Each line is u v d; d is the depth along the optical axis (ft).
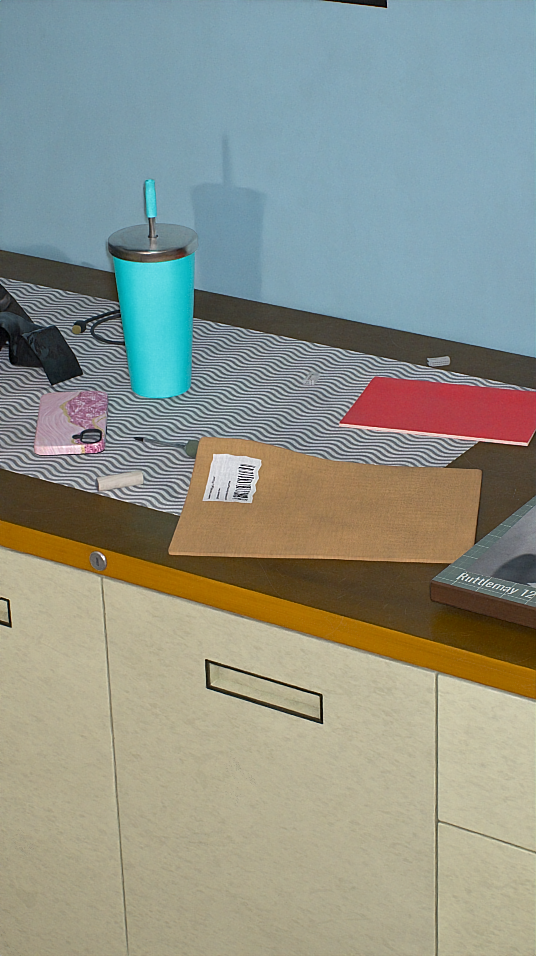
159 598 7.286
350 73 8.732
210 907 7.698
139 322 8.293
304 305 9.272
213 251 9.431
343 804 7.173
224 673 7.328
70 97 9.549
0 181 9.946
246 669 7.189
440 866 7.041
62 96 9.571
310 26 8.754
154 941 7.924
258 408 8.328
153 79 9.271
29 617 7.660
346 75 8.746
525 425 8.083
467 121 8.523
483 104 8.458
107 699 7.597
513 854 6.857
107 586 7.397
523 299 8.678
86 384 8.589
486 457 7.881
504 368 8.612
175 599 7.249
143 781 7.649
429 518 7.426
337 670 6.976
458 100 8.511
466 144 8.563
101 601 7.440
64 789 7.889
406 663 6.825
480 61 8.397
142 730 7.559
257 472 7.712
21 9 9.519
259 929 7.603
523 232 8.568
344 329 9.034
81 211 9.751
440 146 8.630
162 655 7.375
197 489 7.641
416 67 8.559
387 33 8.574
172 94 9.245
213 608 7.180
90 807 7.848
